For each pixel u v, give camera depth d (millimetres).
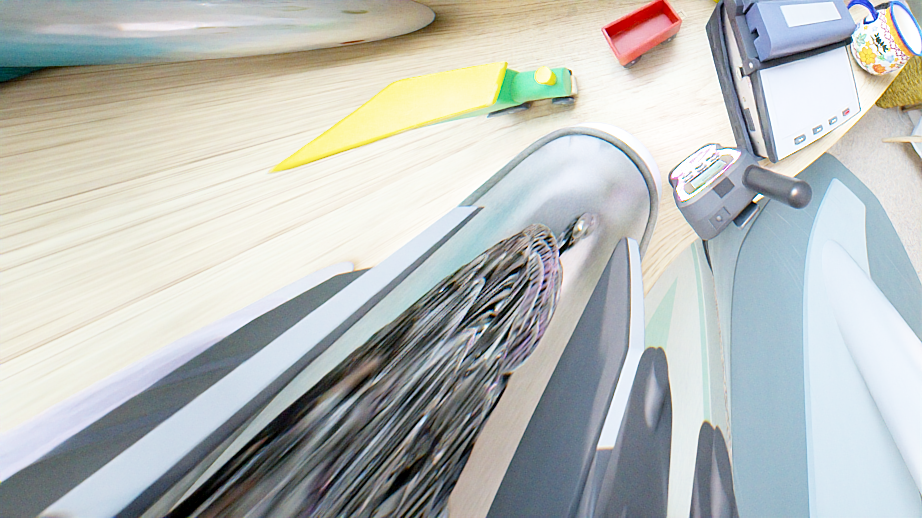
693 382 402
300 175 105
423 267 63
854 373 312
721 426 405
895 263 406
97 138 108
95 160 106
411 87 89
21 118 110
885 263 398
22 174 105
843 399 299
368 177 106
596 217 65
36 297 96
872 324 286
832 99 175
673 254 116
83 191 103
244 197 103
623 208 75
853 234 392
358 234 100
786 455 273
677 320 413
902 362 267
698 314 425
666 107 182
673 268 436
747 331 286
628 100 173
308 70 121
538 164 74
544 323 50
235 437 59
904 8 270
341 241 99
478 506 57
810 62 179
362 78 121
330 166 107
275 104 114
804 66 175
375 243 99
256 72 119
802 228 372
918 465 259
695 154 158
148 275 97
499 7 160
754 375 278
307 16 111
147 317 94
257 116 112
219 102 114
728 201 81
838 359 309
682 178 114
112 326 94
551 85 121
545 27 173
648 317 403
